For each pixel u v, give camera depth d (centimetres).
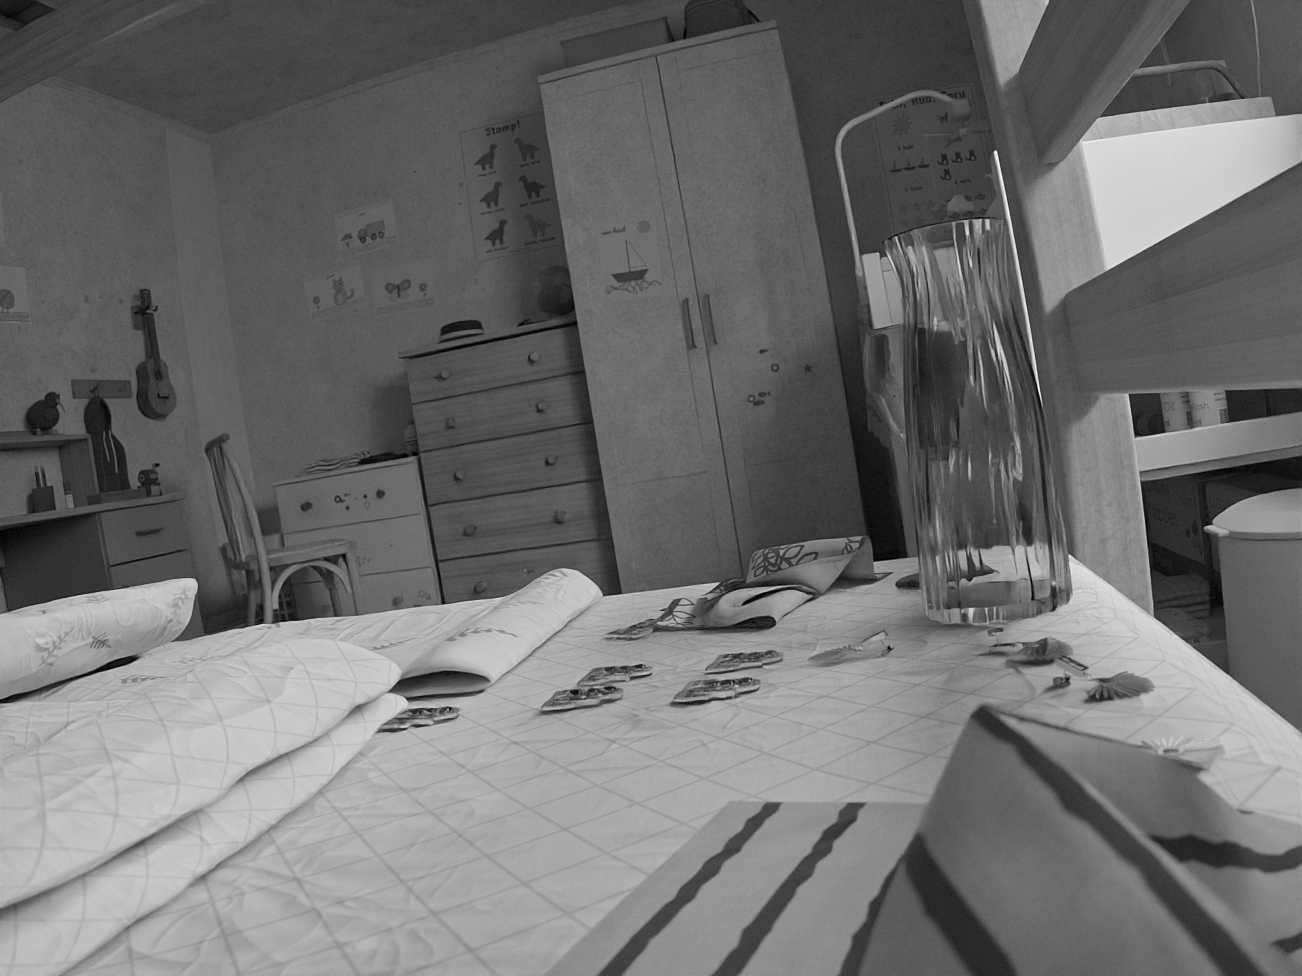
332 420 419.0
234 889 28.0
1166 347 46.6
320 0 320.0
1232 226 34.9
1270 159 121.2
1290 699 102.5
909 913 13.5
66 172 330.7
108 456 330.9
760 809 28.4
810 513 315.2
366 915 25.5
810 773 32.1
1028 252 69.8
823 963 19.4
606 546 345.2
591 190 324.8
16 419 297.3
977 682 37.9
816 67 359.2
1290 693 102.4
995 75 68.9
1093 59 48.7
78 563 270.9
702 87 313.3
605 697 44.2
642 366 325.0
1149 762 18.0
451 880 27.4
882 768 31.2
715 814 29.9
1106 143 127.1
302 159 414.4
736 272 315.3
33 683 65.0
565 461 346.6
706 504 323.2
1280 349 32.4
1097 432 69.0
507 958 22.1
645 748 37.5
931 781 29.0
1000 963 11.5
